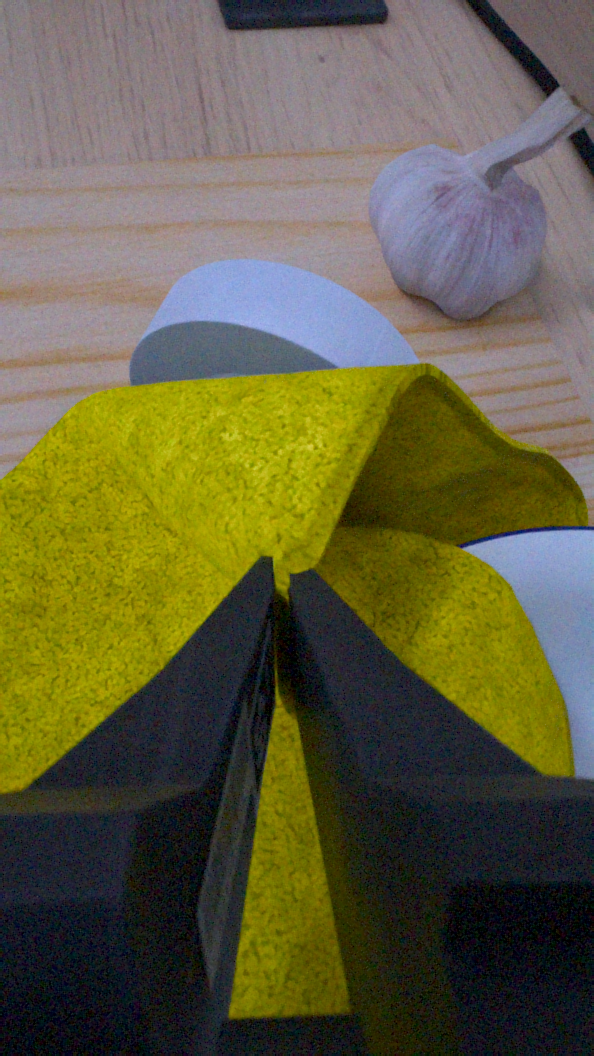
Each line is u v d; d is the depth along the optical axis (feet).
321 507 0.409
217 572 0.631
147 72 0.984
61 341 0.780
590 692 0.662
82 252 0.832
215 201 0.890
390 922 0.221
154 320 0.587
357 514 0.673
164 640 0.605
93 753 0.249
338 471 0.421
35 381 0.757
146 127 0.942
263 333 0.527
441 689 0.493
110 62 0.983
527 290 0.895
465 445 0.560
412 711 0.269
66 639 0.605
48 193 0.861
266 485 0.425
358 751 0.248
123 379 0.771
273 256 0.866
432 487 0.620
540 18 1.146
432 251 0.765
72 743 0.565
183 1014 0.224
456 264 0.761
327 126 0.986
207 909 0.244
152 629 0.613
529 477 0.690
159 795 0.200
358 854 0.258
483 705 0.500
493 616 0.538
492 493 0.694
